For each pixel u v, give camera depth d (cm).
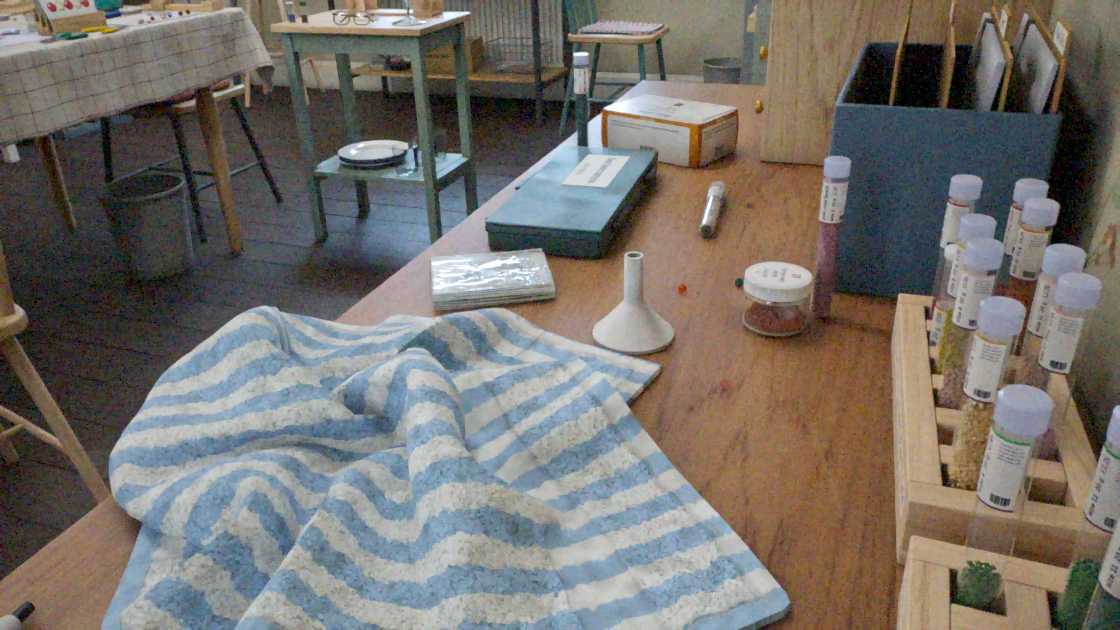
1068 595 27.1
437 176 268.2
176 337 227.2
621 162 76.8
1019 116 48.5
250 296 249.1
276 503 34.7
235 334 43.0
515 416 42.0
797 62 78.6
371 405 42.0
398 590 33.2
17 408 197.5
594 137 93.7
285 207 319.1
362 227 297.6
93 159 386.6
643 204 73.7
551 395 42.5
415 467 35.6
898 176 52.4
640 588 33.0
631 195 70.5
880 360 48.8
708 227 67.8
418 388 38.2
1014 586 28.7
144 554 35.5
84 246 289.1
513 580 32.6
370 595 32.7
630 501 37.7
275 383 40.9
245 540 32.4
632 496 38.0
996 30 58.9
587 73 83.3
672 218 70.4
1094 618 24.1
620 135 86.5
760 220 69.4
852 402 45.0
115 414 193.9
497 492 34.2
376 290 59.4
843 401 45.1
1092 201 49.8
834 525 36.5
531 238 63.8
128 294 252.9
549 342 50.9
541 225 63.2
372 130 418.4
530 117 432.2
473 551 32.4
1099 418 43.0
